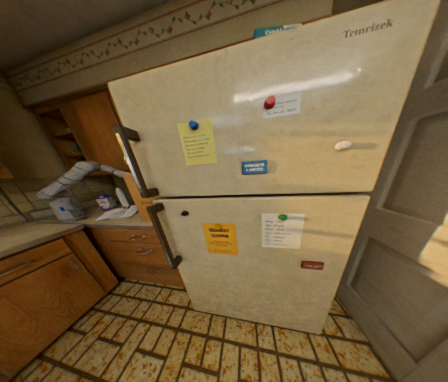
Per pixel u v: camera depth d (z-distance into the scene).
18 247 0.485
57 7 0.482
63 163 0.961
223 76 0.239
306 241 0.349
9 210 0.726
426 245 0.344
